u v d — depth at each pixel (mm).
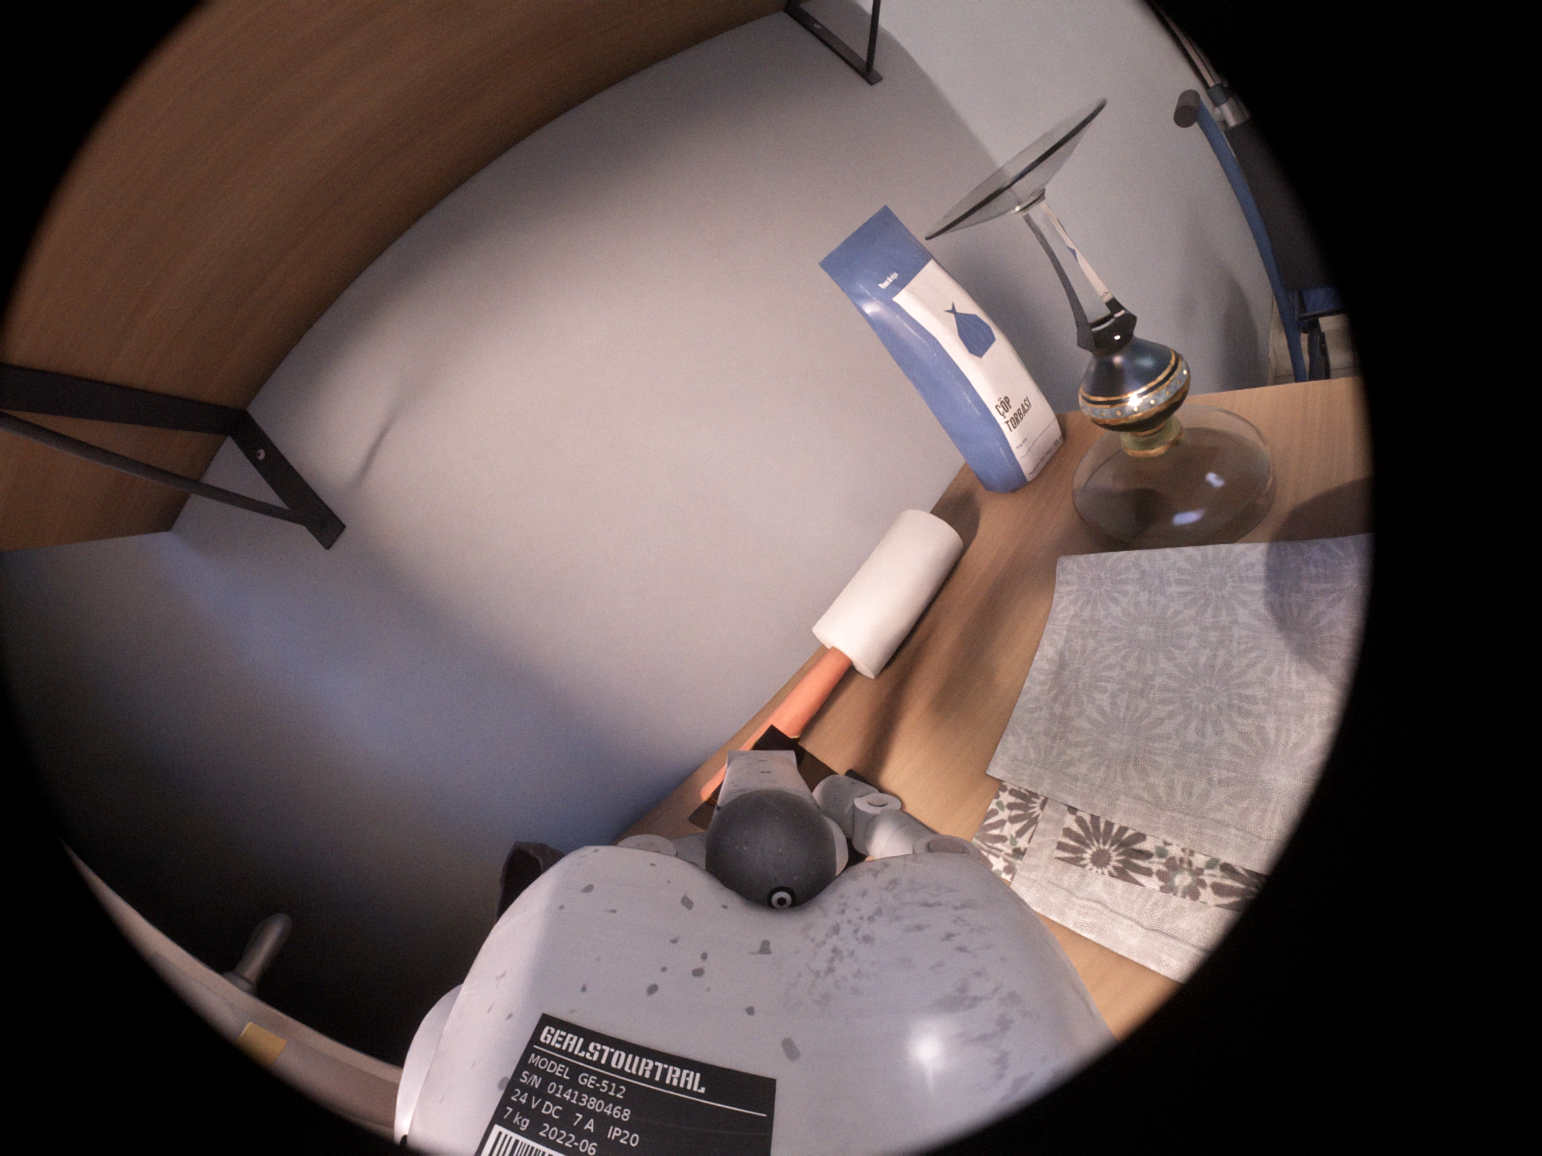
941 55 288
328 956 235
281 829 226
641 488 263
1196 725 71
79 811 172
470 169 219
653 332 258
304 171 132
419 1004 254
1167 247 385
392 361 229
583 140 238
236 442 207
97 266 77
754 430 274
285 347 206
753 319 269
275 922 138
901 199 285
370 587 236
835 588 293
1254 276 506
